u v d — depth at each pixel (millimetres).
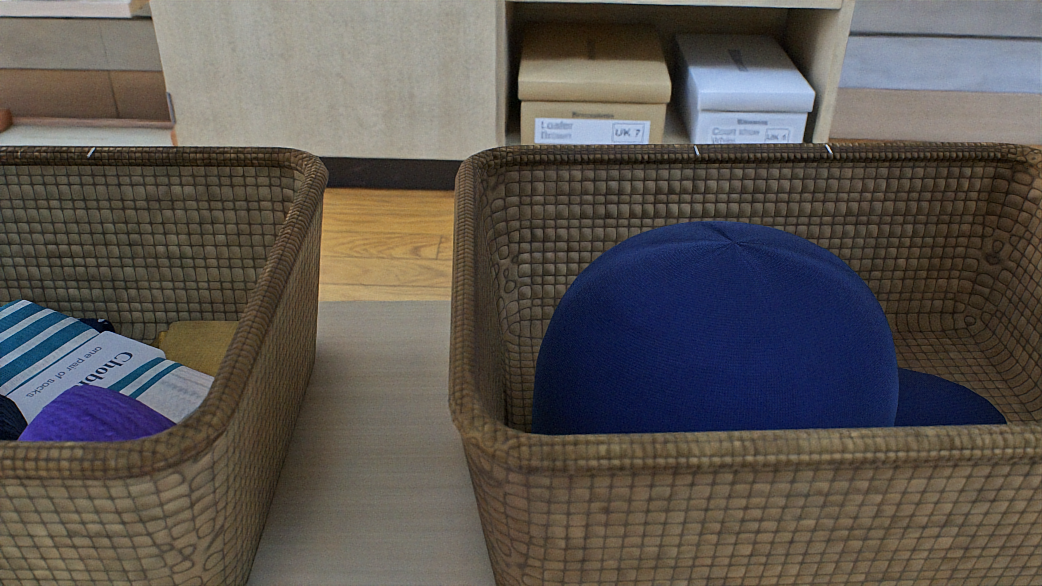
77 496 334
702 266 429
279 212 556
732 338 407
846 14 1325
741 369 405
